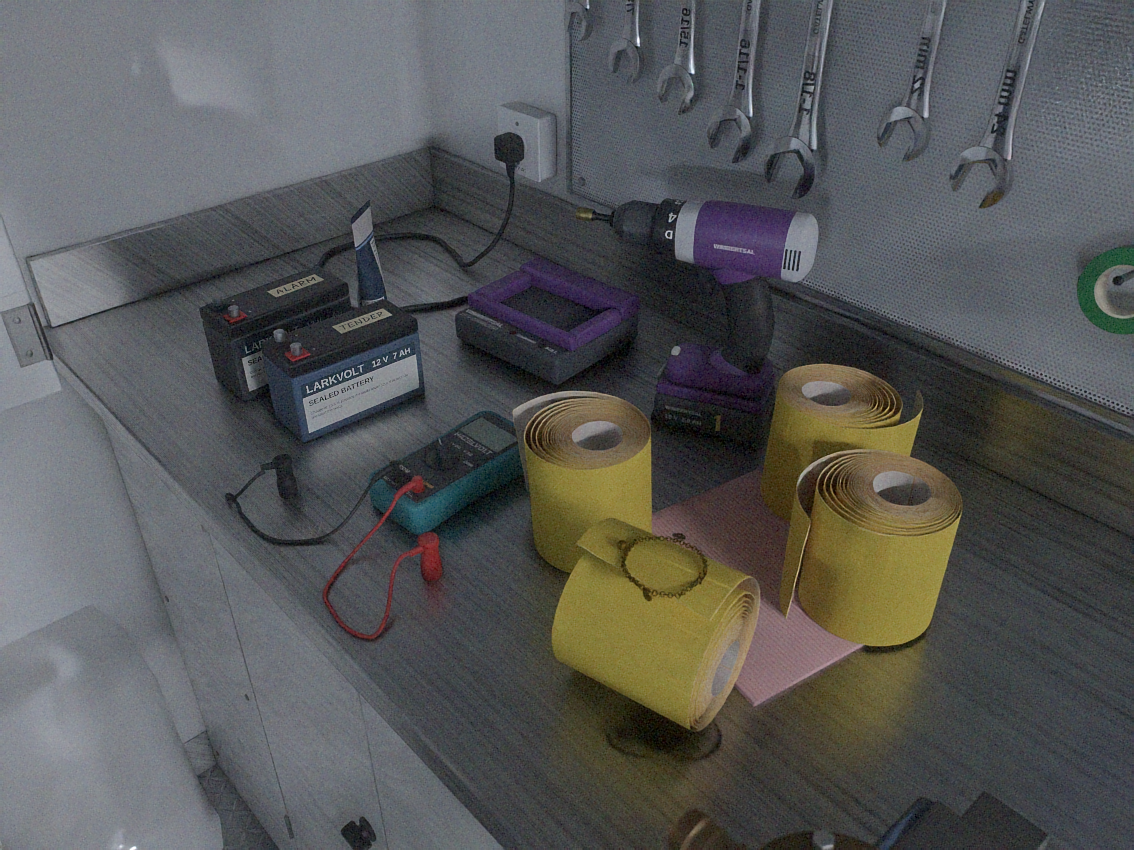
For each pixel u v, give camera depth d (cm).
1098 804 67.2
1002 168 80.3
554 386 111.1
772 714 73.4
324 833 131.2
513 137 128.7
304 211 139.6
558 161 131.2
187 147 126.4
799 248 89.1
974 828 53.8
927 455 100.1
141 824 158.4
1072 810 66.9
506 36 129.3
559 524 83.0
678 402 102.2
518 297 120.4
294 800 137.6
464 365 115.0
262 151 133.5
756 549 87.9
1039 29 78.5
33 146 114.3
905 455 80.1
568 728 72.5
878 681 76.0
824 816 66.5
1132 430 87.5
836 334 105.6
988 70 82.7
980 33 82.0
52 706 146.8
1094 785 68.5
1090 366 86.1
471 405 108.0
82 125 116.9
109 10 113.8
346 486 96.2
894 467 78.7
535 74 127.9
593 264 131.5
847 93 93.3
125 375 113.4
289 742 125.7
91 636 146.9
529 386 111.2
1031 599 83.2
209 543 116.1
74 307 123.4
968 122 85.7
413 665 77.5
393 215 150.3
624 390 110.4
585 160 124.3
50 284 120.3
